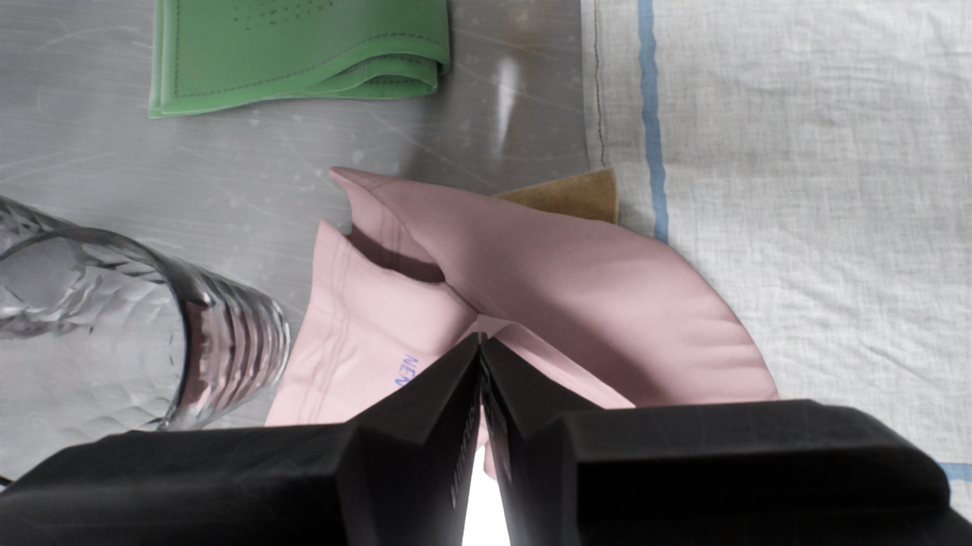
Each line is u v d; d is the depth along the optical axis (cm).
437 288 16.7
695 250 21.4
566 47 23.1
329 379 21.4
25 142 24.1
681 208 21.6
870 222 21.1
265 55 22.9
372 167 22.8
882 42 22.1
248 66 22.9
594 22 23.1
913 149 21.4
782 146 21.7
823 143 21.7
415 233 16.2
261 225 22.8
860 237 21.0
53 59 24.6
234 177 23.2
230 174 23.2
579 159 22.3
